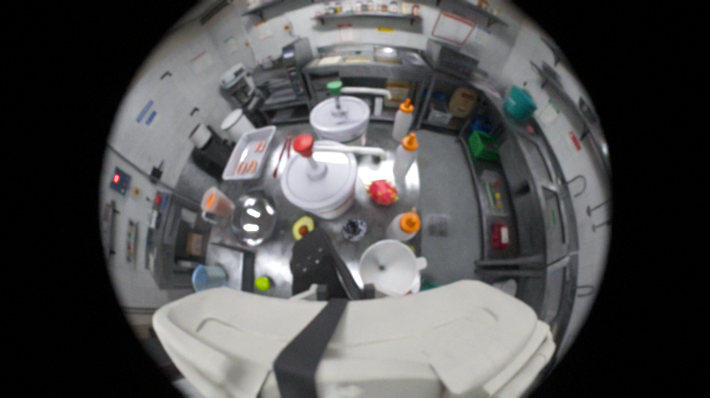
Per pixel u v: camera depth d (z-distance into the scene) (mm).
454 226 1362
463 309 52
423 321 52
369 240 502
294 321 54
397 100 1631
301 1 497
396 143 637
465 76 911
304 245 218
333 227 523
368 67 1051
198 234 1227
